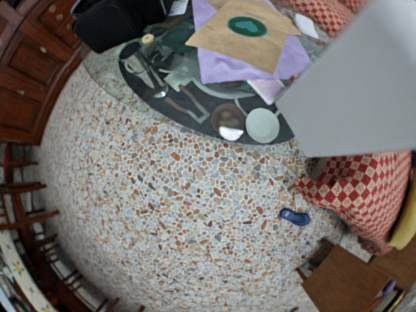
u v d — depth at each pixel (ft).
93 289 1.732
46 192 2.004
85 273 1.798
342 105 0.282
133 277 1.854
